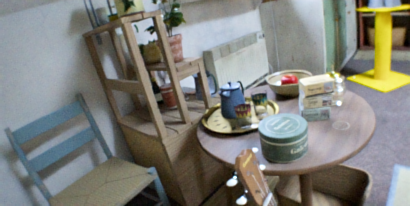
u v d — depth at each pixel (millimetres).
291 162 542
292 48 1968
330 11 1823
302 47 1900
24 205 876
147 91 779
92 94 1076
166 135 863
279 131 542
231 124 782
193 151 979
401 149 1036
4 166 811
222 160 616
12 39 791
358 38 2892
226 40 1749
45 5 865
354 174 813
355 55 2615
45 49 895
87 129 994
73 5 951
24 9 804
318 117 681
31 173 794
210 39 1622
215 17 1630
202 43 1570
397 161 974
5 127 809
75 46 987
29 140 886
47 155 857
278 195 790
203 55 1591
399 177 884
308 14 1742
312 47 1840
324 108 666
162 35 794
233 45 1637
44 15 869
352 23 2521
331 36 1900
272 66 2190
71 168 1034
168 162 912
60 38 934
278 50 2071
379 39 1681
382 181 900
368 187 656
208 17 1579
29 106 875
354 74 2086
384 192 844
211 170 1084
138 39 1218
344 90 720
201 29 1546
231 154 629
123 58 1113
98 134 1022
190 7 1451
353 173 815
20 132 779
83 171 1080
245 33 1917
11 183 834
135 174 898
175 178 939
